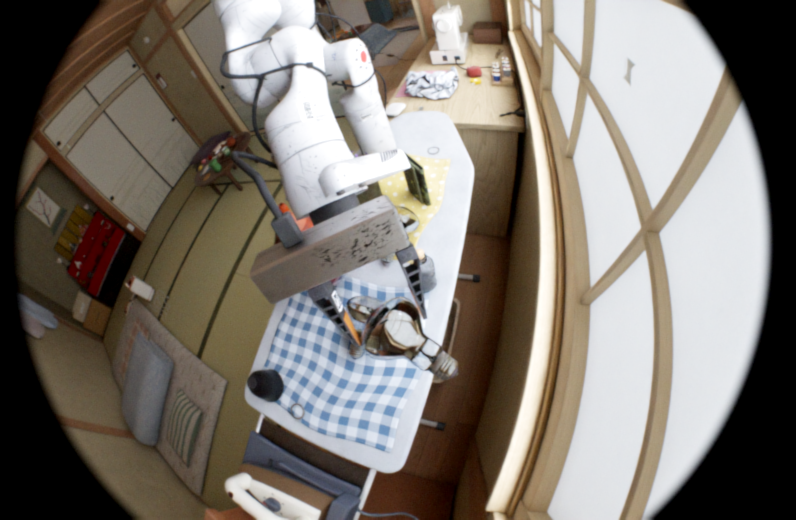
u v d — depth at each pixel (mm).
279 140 211
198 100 2529
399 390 390
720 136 51
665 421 69
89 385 990
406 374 403
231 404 1204
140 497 474
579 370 229
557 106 471
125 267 2415
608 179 237
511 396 450
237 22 169
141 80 2046
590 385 201
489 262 1310
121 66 1640
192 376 1277
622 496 67
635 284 162
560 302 317
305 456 372
